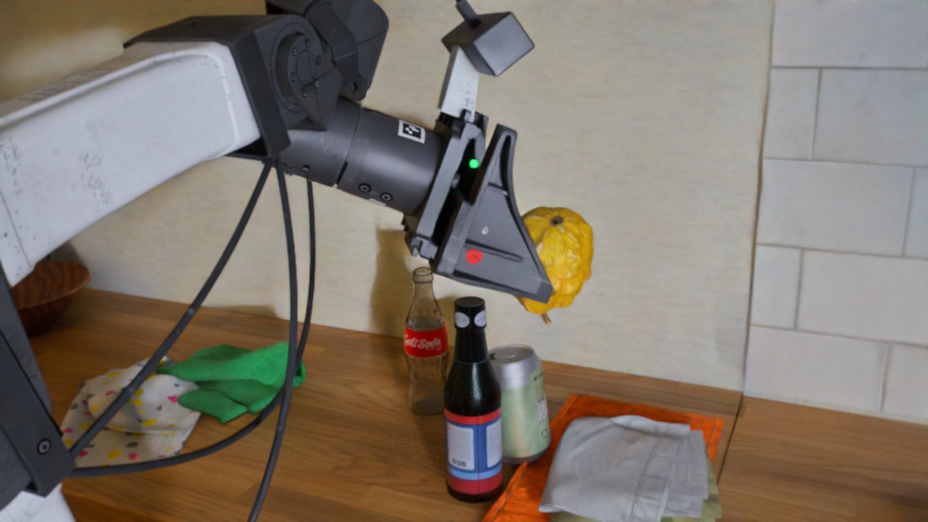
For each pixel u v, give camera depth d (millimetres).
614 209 1046
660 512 782
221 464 911
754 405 1005
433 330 968
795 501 820
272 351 1060
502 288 549
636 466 847
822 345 980
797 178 939
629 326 1082
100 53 1314
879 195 910
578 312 1106
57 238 341
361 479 876
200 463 914
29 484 326
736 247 998
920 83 864
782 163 941
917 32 852
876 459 887
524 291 559
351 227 1214
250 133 438
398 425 982
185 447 947
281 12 548
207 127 416
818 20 886
